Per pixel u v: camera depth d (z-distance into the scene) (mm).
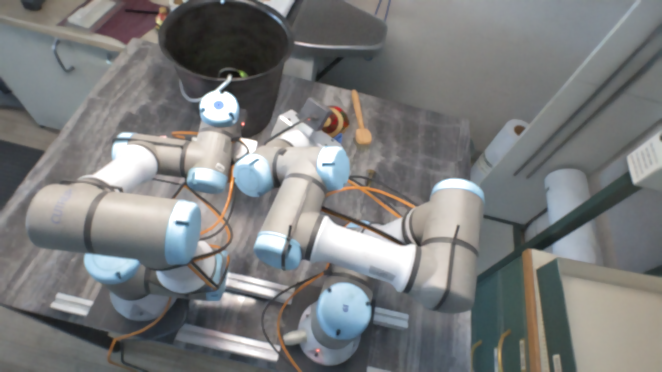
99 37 1306
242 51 1070
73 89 1617
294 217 476
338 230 482
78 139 983
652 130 1412
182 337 750
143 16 1392
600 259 1393
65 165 939
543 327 952
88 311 744
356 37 1349
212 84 832
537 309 976
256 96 907
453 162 1126
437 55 1797
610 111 1357
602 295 1021
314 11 1400
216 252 536
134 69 1135
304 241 467
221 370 1555
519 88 1857
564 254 1434
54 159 943
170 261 427
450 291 440
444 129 1191
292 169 526
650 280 989
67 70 1469
